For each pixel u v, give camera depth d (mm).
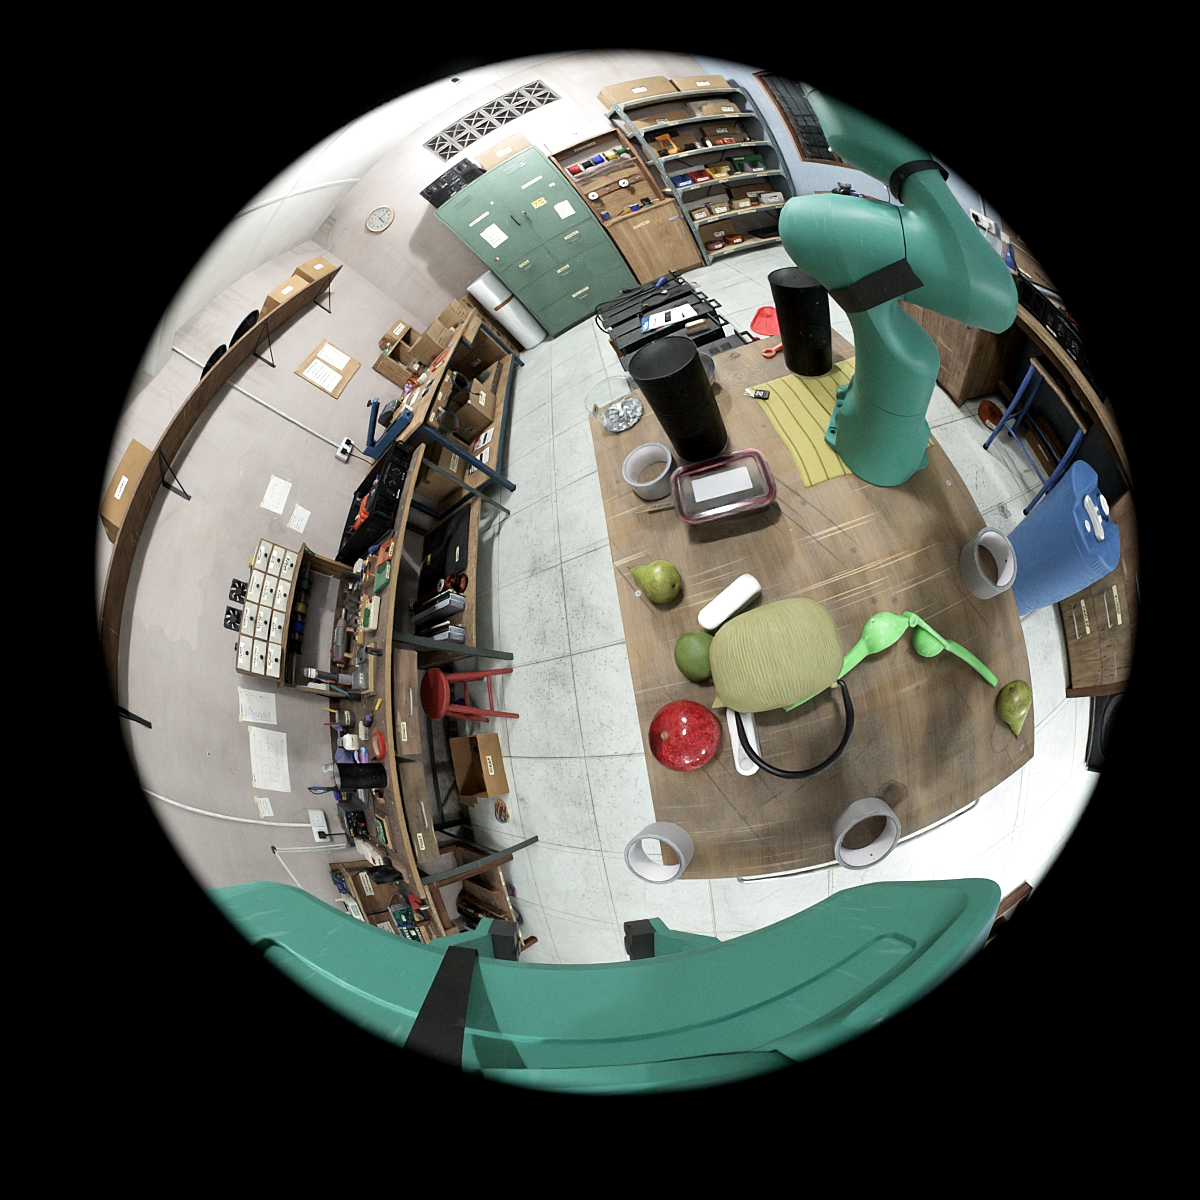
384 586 1110
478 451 2199
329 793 903
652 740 357
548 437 2154
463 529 1789
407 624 1803
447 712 1384
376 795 790
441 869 1197
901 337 170
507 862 1303
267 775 630
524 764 1459
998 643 212
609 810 1188
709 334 1117
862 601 346
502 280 2012
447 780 1604
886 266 108
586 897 1054
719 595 405
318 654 1180
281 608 893
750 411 508
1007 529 653
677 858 343
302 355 1167
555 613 1645
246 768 535
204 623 562
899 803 230
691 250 1938
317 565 1237
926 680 269
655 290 1438
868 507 370
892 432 279
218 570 689
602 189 1469
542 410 2326
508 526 2047
